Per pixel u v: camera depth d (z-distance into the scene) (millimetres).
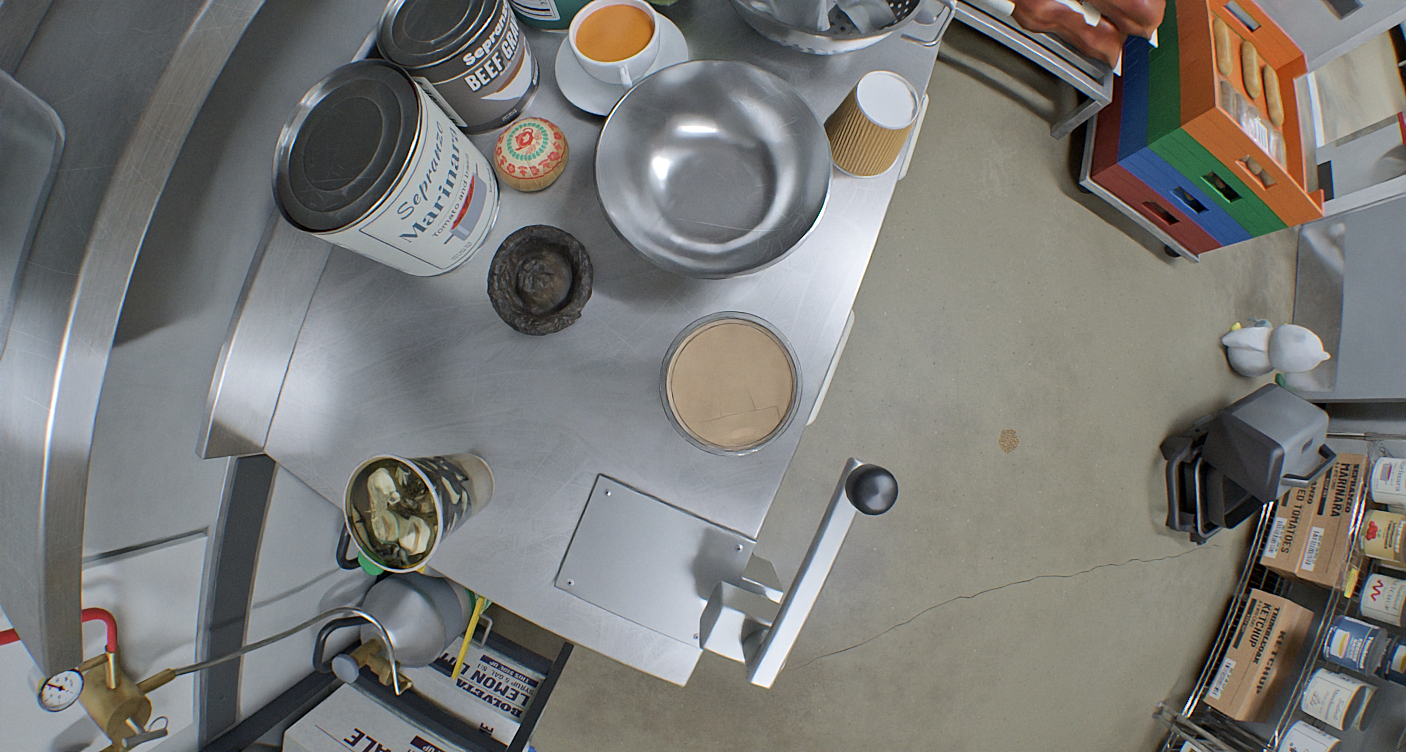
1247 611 1129
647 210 504
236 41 137
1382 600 668
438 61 383
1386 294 915
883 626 1332
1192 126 880
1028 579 1337
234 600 490
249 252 410
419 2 394
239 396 433
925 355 1401
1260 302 1412
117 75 113
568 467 493
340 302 509
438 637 848
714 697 1315
